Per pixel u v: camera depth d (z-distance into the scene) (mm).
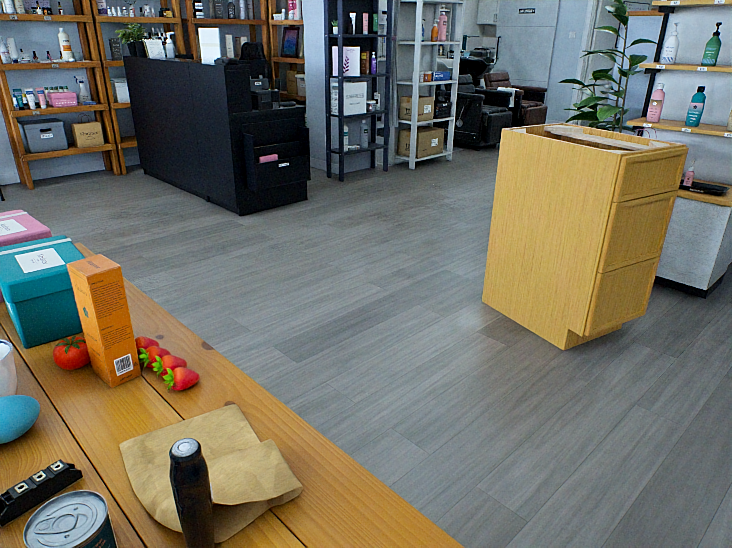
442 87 8854
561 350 2329
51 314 912
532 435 1836
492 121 5970
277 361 2229
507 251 2510
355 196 4454
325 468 667
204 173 4122
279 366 2196
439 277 3006
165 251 3314
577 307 2214
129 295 1092
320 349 2316
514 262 2484
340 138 4729
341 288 2865
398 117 5238
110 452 688
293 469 665
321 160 5267
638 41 3109
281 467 632
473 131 6064
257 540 572
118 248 3351
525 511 1545
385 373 2159
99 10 4544
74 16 4347
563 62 7504
